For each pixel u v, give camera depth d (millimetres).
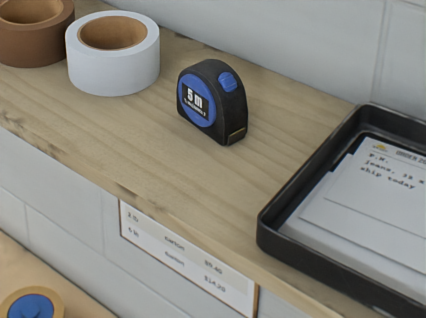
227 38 830
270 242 561
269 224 590
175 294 1107
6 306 1201
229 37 827
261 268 562
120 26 821
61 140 703
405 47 682
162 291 1128
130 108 746
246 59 823
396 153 668
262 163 668
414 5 660
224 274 997
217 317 1056
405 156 664
